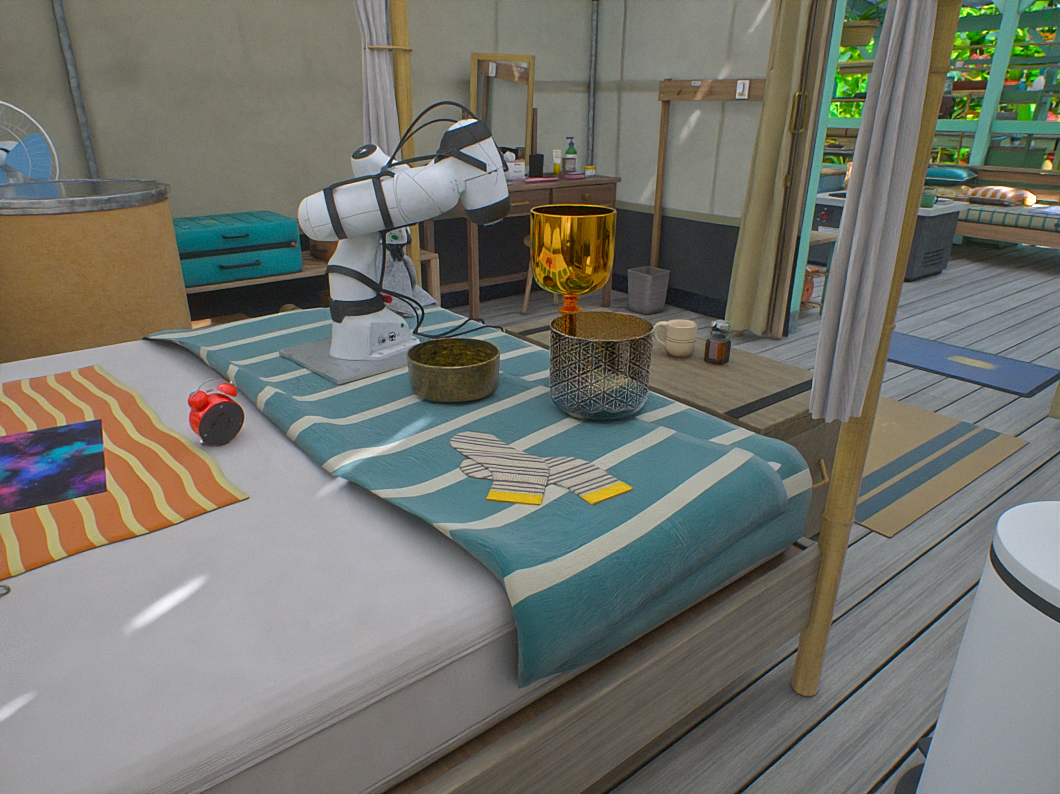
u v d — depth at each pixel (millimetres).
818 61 3232
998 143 6077
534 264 1490
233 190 3321
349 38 3440
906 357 3469
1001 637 973
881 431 2693
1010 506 2206
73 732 722
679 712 1214
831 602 1407
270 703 764
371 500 1143
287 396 1436
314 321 2052
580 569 980
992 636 990
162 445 1317
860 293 1103
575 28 4210
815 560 1366
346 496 1155
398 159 2265
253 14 3154
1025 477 2388
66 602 909
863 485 2312
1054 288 4791
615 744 1115
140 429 1381
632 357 1341
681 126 3964
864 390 1179
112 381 1616
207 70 3108
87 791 666
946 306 4364
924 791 1166
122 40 2896
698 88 3725
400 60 2164
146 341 1894
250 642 842
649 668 1107
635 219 4386
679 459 1264
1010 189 5547
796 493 1275
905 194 1080
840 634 1674
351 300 1668
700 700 1249
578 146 4497
